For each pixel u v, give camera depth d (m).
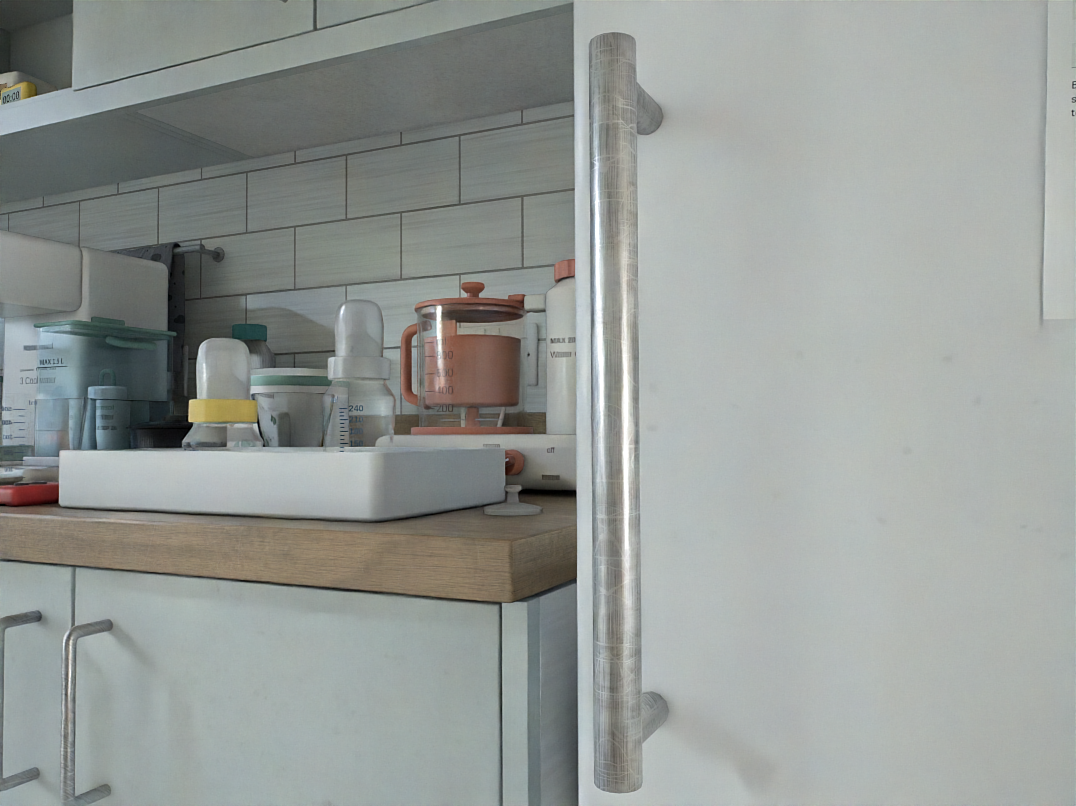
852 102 0.413
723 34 0.440
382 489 0.628
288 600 0.620
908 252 0.401
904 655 0.397
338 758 0.598
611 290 0.397
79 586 0.712
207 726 0.649
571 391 0.900
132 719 0.682
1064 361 0.373
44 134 1.317
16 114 1.203
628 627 0.393
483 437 0.907
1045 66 0.379
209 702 0.649
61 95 1.165
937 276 0.395
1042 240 0.378
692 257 0.444
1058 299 0.374
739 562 0.430
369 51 0.956
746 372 0.431
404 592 0.555
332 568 0.579
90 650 0.705
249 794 0.630
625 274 0.398
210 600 0.651
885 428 0.403
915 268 0.399
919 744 0.393
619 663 0.392
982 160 0.389
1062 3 0.376
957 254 0.392
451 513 0.698
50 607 0.726
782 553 0.421
